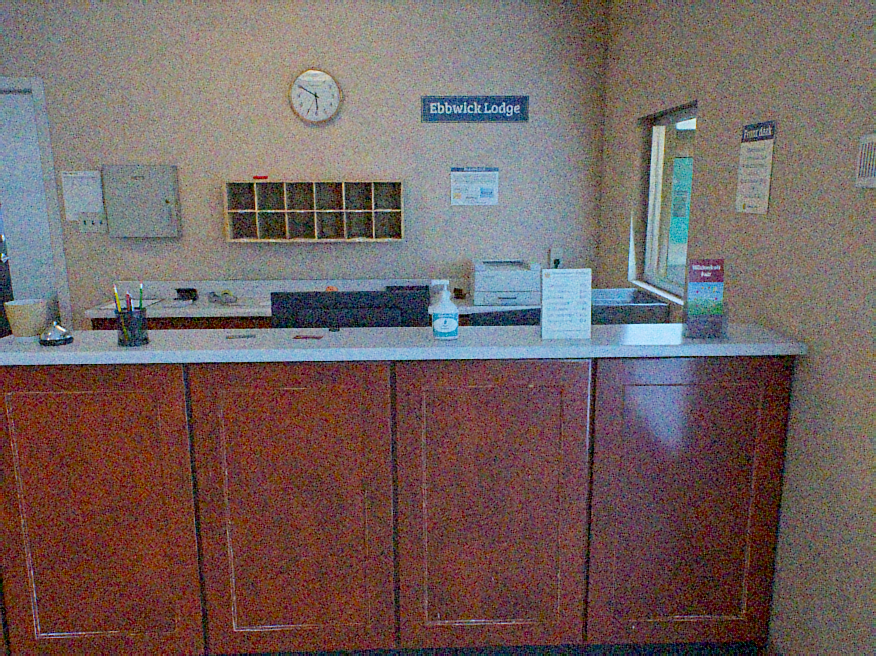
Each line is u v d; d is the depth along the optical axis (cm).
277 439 199.4
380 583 208.8
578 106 399.8
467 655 217.9
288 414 198.0
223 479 200.5
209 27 385.0
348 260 413.2
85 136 394.4
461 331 210.6
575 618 213.3
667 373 198.5
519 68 394.6
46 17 381.6
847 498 176.6
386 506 203.9
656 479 205.8
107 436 197.6
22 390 193.3
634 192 349.3
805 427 195.0
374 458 200.8
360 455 201.2
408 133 399.7
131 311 191.7
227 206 380.5
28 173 561.4
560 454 202.8
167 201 395.6
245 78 390.9
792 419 201.6
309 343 195.5
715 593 213.9
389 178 404.4
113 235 397.3
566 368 197.2
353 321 223.4
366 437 199.4
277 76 391.2
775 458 204.8
